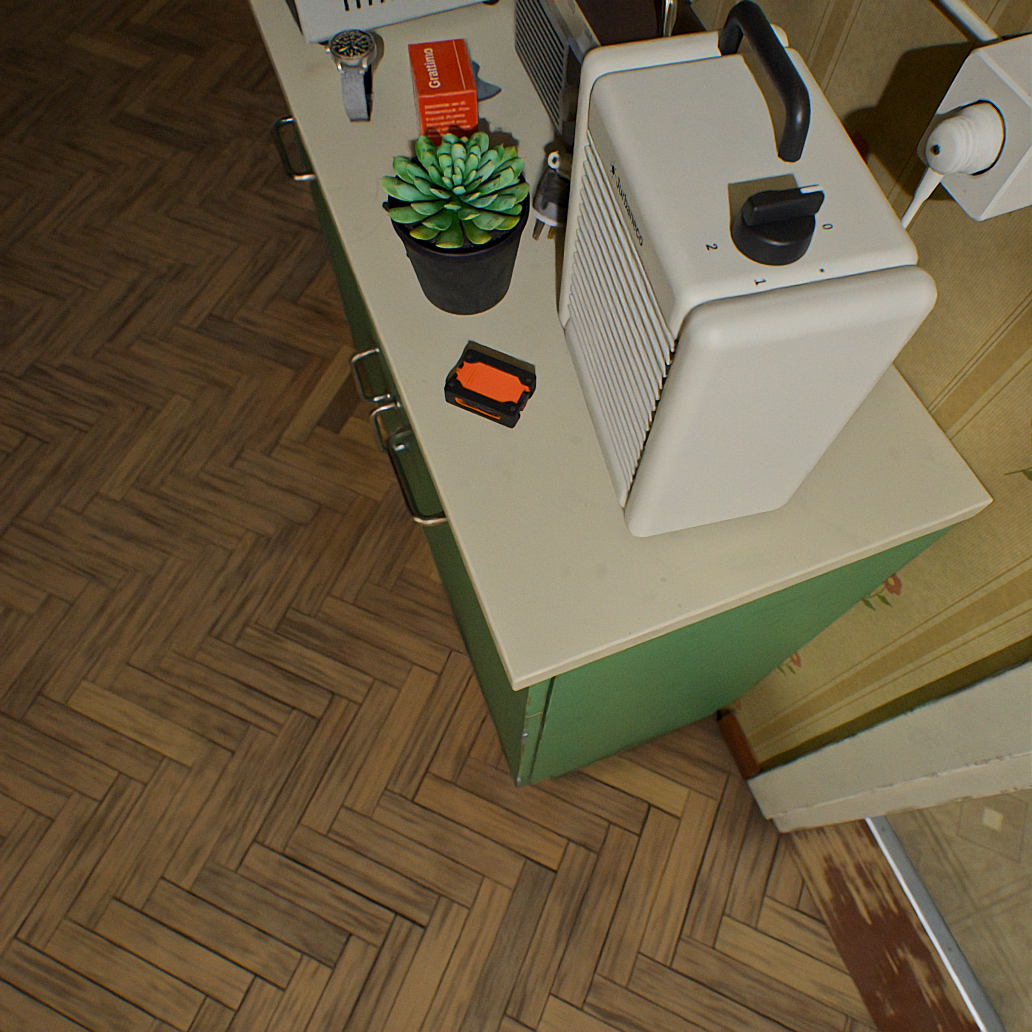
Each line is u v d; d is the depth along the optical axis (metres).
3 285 1.671
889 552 0.610
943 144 0.431
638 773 1.244
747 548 0.546
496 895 1.165
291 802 1.220
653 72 0.409
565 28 0.630
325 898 1.161
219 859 1.183
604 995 1.111
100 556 1.399
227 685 1.299
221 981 1.114
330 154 0.715
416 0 0.769
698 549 0.545
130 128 1.890
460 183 0.542
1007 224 0.485
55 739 1.259
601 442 0.548
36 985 1.111
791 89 0.363
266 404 1.545
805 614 0.724
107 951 1.129
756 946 1.140
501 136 0.728
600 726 0.880
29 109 1.913
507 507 0.558
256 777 1.235
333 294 1.671
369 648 1.329
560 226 0.652
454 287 0.590
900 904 1.166
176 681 1.301
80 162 1.836
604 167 0.419
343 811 1.214
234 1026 1.091
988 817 1.222
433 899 1.162
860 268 0.354
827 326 0.345
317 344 1.612
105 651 1.323
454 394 0.580
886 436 0.587
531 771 1.047
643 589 0.531
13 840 1.193
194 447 1.500
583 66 0.423
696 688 0.902
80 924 1.146
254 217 1.767
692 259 0.352
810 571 0.542
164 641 1.331
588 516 0.555
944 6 0.472
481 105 0.747
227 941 1.136
